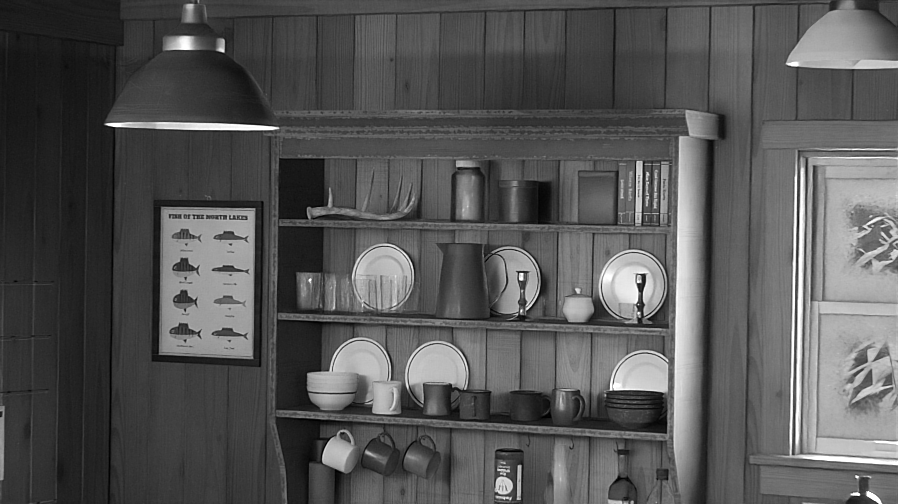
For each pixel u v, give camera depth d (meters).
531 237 6.338
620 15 6.237
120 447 6.948
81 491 6.827
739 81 6.092
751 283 6.082
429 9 6.459
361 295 6.539
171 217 6.854
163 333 6.871
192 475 6.838
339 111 6.240
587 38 6.280
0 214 6.420
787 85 6.036
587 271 6.267
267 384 6.728
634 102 6.222
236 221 6.757
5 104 6.435
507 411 6.373
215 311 6.791
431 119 6.129
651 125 5.872
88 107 6.818
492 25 6.403
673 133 5.859
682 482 5.946
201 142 6.816
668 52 6.178
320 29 6.640
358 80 6.587
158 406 6.888
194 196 6.828
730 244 6.106
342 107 6.610
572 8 6.273
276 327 6.377
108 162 6.923
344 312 6.461
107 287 6.933
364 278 6.546
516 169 6.357
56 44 6.656
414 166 6.493
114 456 6.957
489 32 6.407
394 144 6.215
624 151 5.927
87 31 6.749
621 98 6.238
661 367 6.162
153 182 6.890
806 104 6.014
